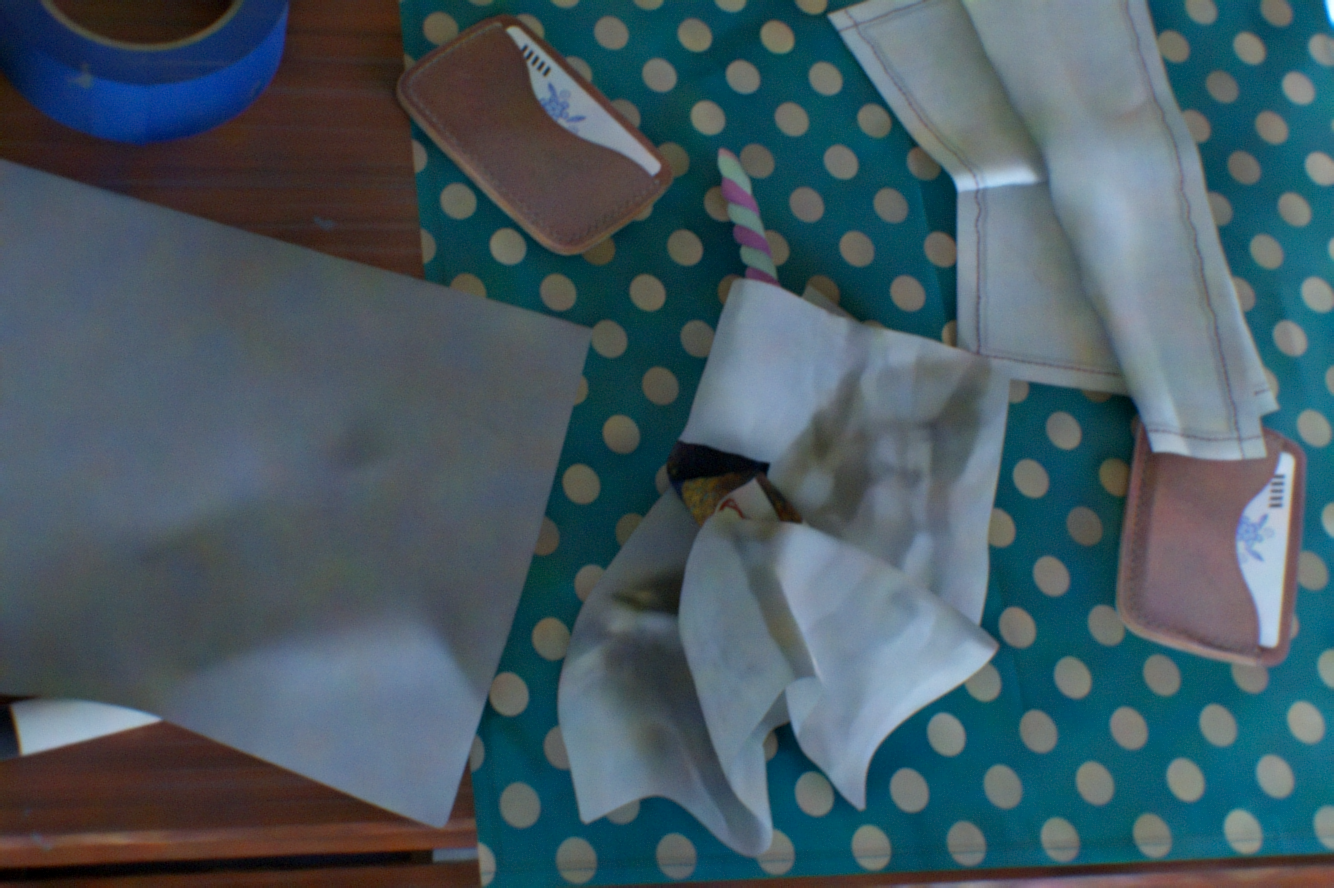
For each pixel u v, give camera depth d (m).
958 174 1.115
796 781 0.976
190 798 0.932
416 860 0.963
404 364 1.031
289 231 1.053
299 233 1.053
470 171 1.076
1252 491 1.068
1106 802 0.995
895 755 0.989
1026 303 1.099
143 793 0.930
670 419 1.042
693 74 1.126
